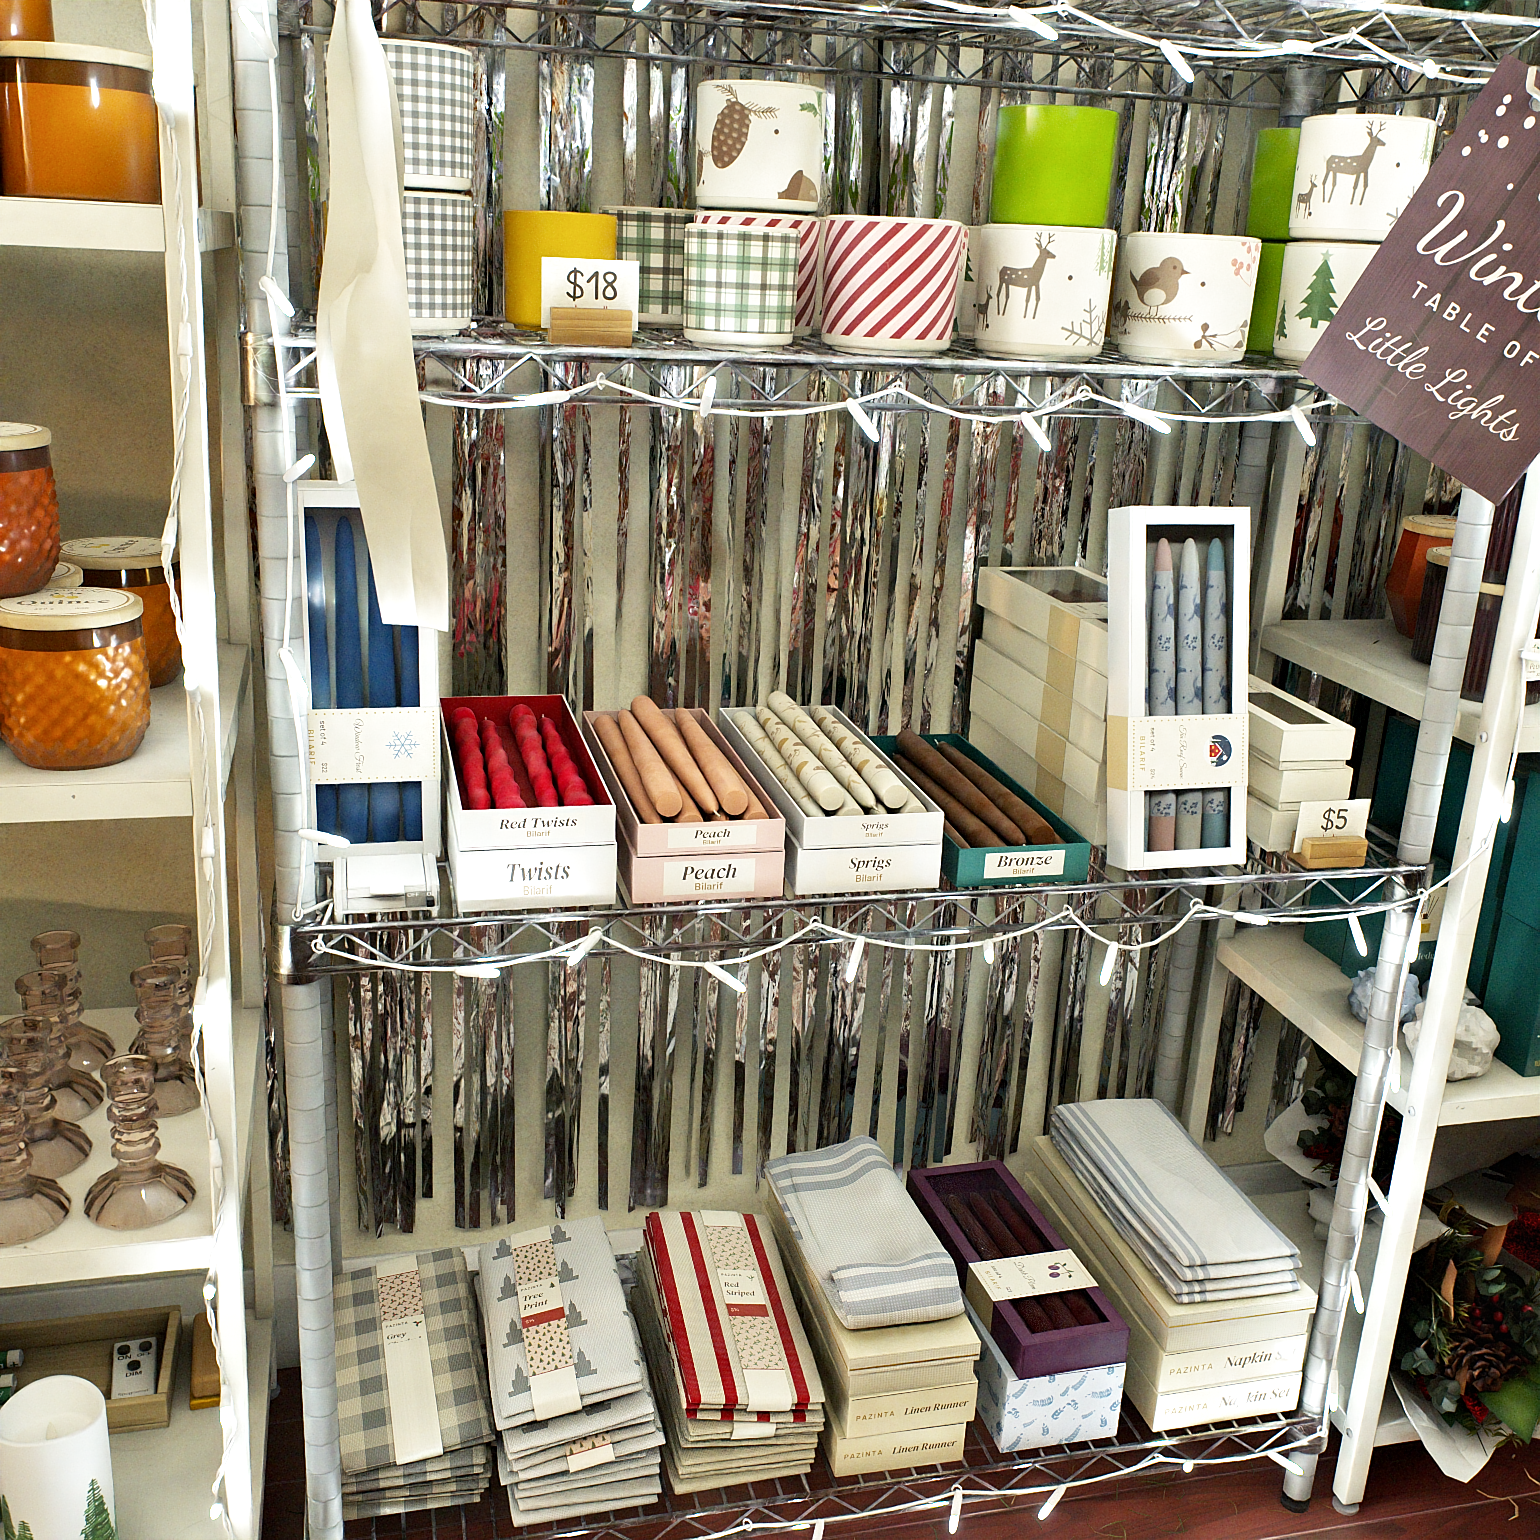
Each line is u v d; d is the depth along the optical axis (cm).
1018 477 148.5
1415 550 148.0
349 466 94.3
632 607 144.2
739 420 141.3
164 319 127.3
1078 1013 168.7
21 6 87.7
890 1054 165.7
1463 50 117.9
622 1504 127.7
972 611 151.4
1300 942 164.0
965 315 129.9
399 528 95.8
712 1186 163.7
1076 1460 151.1
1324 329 113.9
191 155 85.3
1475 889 127.2
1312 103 137.4
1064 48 138.3
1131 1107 160.1
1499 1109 135.3
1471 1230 164.7
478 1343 135.9
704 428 139.5
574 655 143.2
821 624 149.1
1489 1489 150.1
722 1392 126.9
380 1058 150.0
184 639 93.4
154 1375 140.1
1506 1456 154.4
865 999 162.9
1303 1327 140.3
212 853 96.9
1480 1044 135.4
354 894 106.9
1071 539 152.8
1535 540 118.4
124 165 87.8
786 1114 164.9
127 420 129.0
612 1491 127.7
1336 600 162.1
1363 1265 152.7
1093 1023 170.9
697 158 112.0
